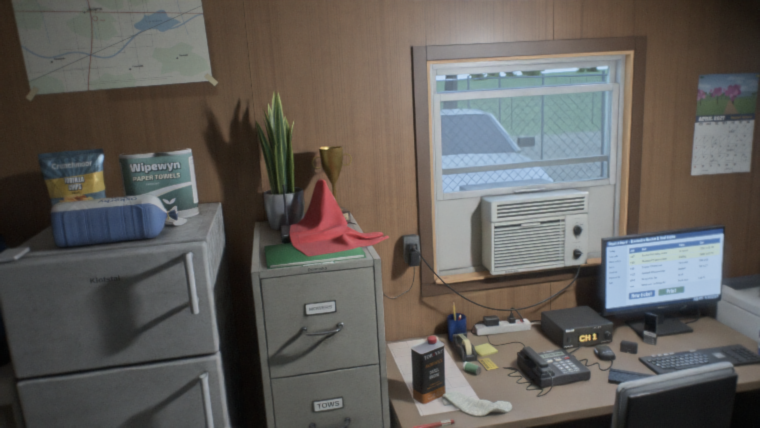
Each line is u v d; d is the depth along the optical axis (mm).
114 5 2047
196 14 2103
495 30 2325
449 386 2113
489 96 2417
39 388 1628
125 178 1900
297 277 1704
